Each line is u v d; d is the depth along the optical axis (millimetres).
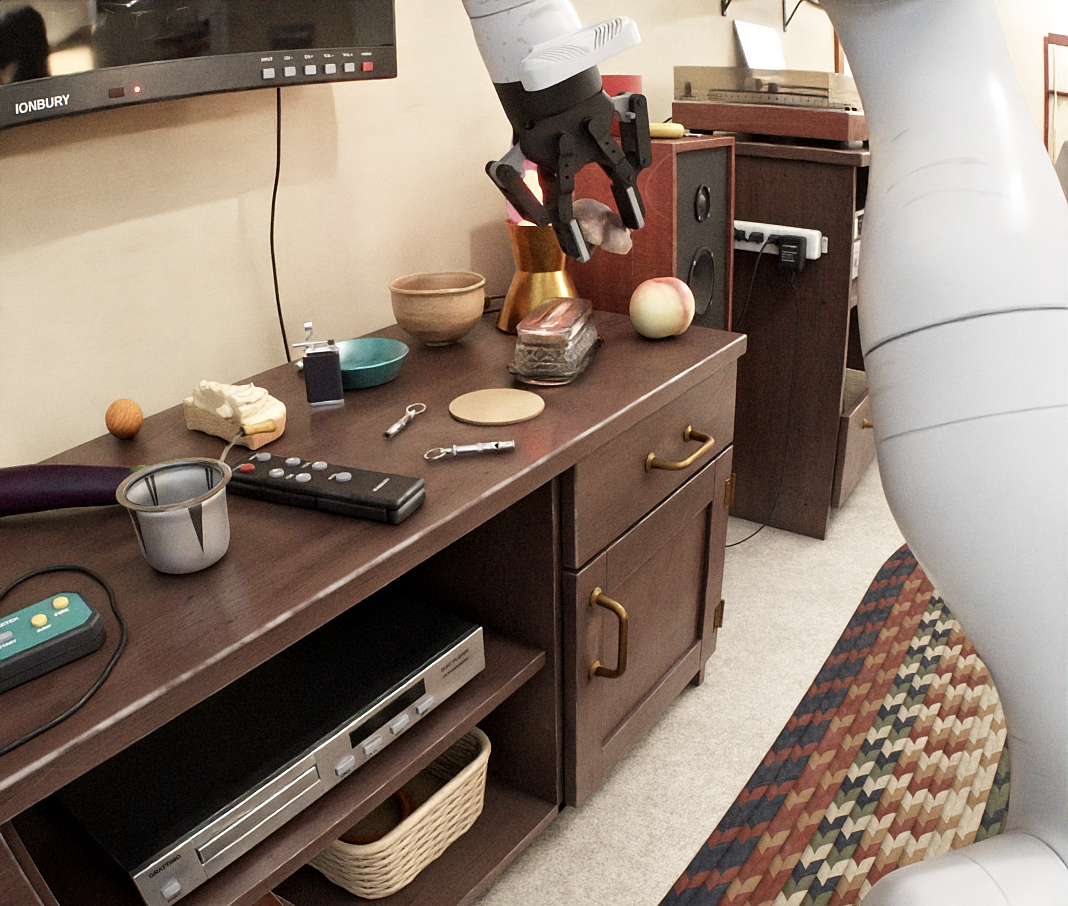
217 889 608
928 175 263
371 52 984
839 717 1225
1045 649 237
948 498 244
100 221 874
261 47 852
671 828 1057
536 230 1085
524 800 1017
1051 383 225
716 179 1324
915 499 256
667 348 1066
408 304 1051
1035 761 259
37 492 664
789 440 1709
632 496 940
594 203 674
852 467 1735
